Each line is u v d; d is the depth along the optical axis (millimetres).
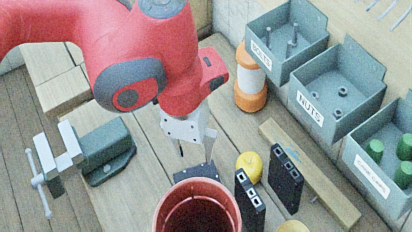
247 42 850
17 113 2340
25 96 2415
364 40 730
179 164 988
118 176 977
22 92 2436
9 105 2380
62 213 1952
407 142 667
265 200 919
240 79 1023
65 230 1899
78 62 1216
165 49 569
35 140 914
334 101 773
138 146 1025
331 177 945
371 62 728
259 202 793
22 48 1268
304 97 733
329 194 897
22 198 2011
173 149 1014
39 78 1186
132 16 559
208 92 683
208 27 1293
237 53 991
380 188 635
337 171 953
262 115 1063
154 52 568
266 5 971
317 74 804
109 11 607
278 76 788
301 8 850
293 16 886
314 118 728
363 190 909
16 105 2377
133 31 555
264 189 938
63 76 1186
